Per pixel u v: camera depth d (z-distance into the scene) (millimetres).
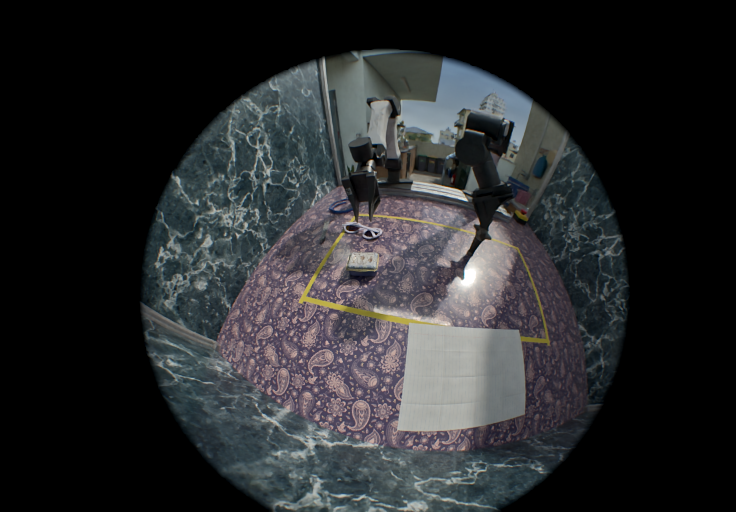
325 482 58
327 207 569
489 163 178
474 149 143
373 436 175
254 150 198
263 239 387
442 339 266
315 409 197
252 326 277
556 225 353
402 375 235
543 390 173
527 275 355
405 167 2121
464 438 160
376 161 327
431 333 274
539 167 664
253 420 101
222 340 247
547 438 85
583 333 206
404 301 313
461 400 202
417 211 522
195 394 57
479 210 272
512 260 389
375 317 294
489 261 380
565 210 276
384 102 201
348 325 286
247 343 253
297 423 156
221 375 146
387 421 191
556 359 204
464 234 447
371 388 223
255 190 281
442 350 255
